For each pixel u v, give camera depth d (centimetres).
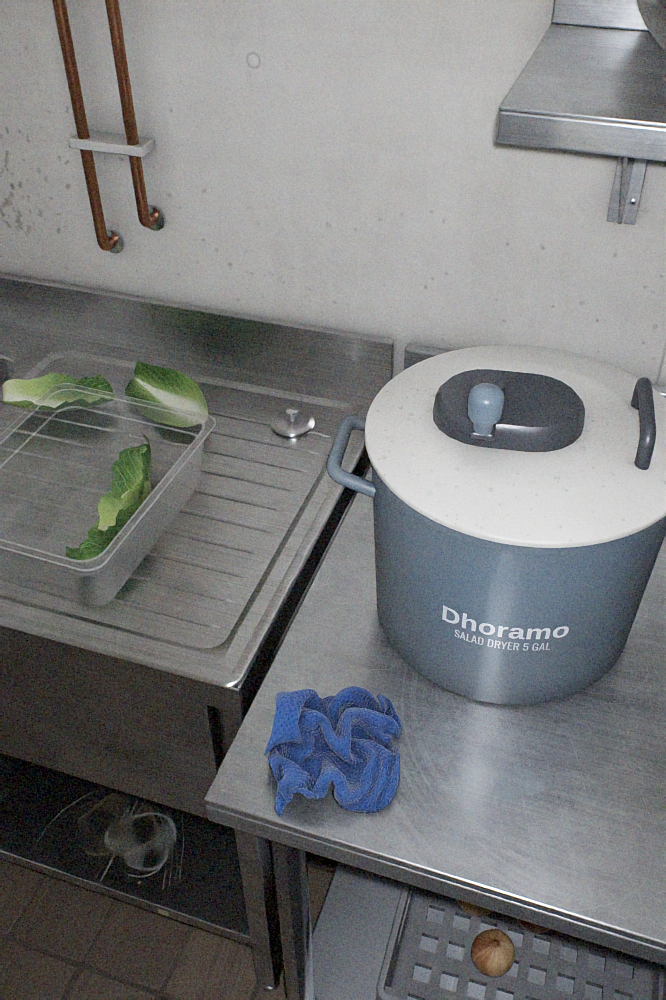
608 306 131.9
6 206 155.2
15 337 167.0
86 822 173.9
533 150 122.0
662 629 114.9
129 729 124.0
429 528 93.1
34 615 117.9
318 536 128.1
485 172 125.8
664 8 85.8
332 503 132.8
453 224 131.8
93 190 143.3
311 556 126.5
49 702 126.5
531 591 93.1
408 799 98.1
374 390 151.9
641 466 93.5
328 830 95.6
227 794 98.8
